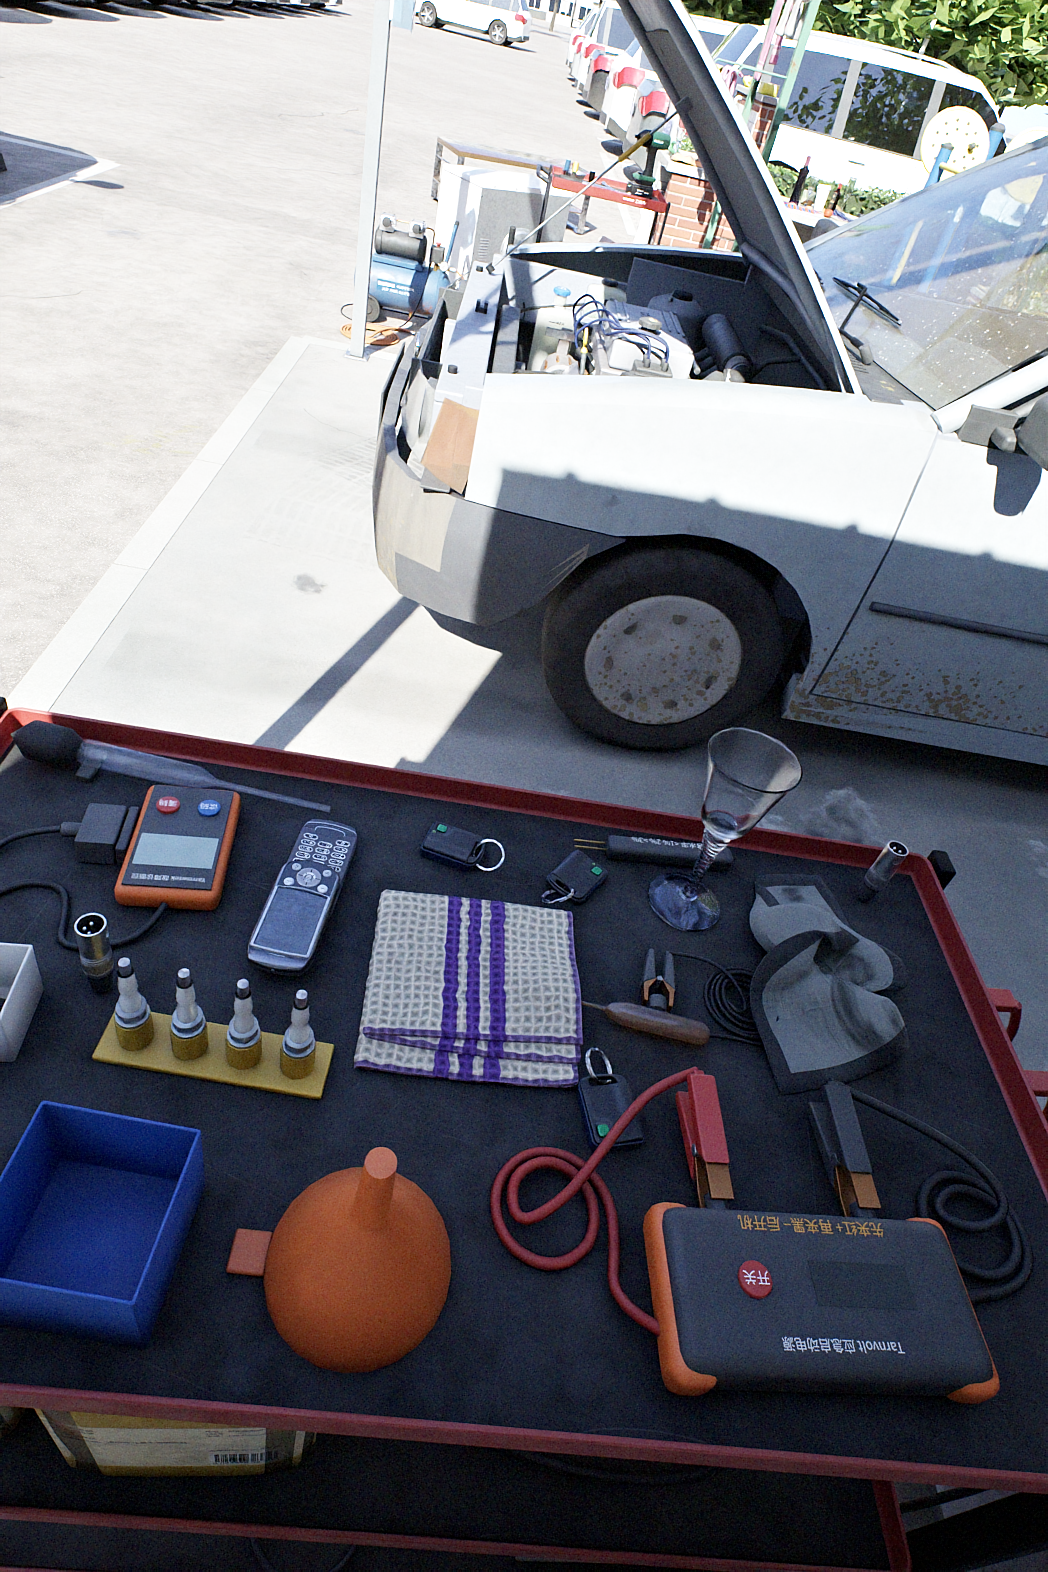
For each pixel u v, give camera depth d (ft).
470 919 2.311
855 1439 1.627
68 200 17.297
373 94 11.527
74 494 8.985
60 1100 1.803
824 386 7.245
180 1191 1.524
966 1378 1.627
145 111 26.373
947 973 2.551
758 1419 1.620
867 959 2.411
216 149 24.086
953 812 7.817
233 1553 2.971
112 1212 1.663
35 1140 1.570
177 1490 2.227
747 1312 1.625
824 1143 2.012
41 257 14.387
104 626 7.448
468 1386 1.571
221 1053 1.925
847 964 2.424
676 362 7.678
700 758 7.693
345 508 9.897
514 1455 2.405
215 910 2.224
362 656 7.855
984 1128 2.183
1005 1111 2.233
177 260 15.714
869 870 2.650
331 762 2.616
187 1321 1.562
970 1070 2.307
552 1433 1.479
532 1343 1.641
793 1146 2.046
